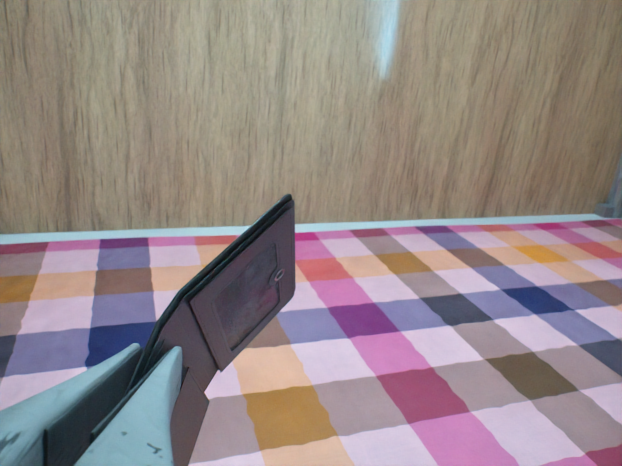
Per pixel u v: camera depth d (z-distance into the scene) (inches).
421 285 28.85
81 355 19.98
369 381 20.18
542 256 34.98
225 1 29.30
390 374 20.75
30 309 22.69
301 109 33.30
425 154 37.88
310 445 16.71
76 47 27.65
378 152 36.46
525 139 40.54
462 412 18.97
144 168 31.33
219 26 29.69
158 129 30.73
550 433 18.36
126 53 28.59
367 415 18.33
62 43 27.36
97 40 27.86
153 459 4.17
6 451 4.20
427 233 37.12
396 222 38.87
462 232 38.07
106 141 29.99
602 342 24.80
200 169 32.54
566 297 29.20
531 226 41.07
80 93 28.57
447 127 37.63
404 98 35.53
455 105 37.15
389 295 27.31
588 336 25.22
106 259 28.10
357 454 16.54
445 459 16.71
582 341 24.71
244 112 32.11
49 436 4.66
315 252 31.83
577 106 41.06
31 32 26.70
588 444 18.02
